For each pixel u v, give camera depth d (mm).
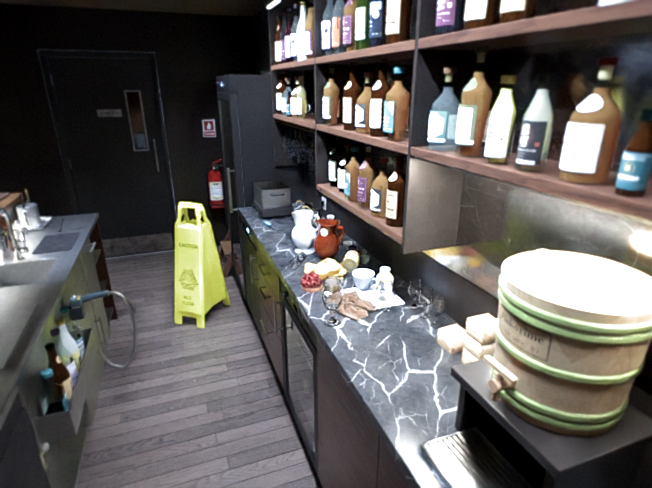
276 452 2209
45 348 1567
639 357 813
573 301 801
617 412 860
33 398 1507
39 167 4171
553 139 1137
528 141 952
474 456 1039
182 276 3305
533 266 956
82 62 4020
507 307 889
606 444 855
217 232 5022
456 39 1114
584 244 1090
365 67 2106
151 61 4203
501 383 902
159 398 2591
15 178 4131
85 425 2214
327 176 2350
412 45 1306
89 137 4248
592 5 991
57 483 1902
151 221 4731
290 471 2100
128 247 4737
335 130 1984
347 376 1360
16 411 1360
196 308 3315
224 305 3691
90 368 1891
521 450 1077
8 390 1320
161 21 4118
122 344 3133
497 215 1372
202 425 2385
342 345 1514
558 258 927
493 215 1389
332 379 1550
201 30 4262
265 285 2608
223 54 4405
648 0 675
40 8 3768
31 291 1956
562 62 1083
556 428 878
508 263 958
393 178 1575
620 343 773
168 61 4252
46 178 4223
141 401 2567
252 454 2197
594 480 895
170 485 2027
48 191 4267
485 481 970
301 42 2357
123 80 4186
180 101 4412
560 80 1095
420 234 1523
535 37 980
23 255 2372
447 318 1690
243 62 4498
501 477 980
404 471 1050
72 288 2220
